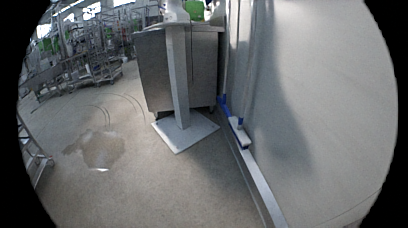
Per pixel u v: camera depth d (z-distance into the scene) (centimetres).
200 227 55.0
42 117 129.3
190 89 123.2
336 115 25.6
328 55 25.1
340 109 24.2
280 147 52.9
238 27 75.2
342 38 18.9
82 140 102.0
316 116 33.2
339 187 21.9
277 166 54.9
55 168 64.9
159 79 111.0
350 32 15.9
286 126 48.5
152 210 61.3
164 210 62.4
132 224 51.0
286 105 47.4
